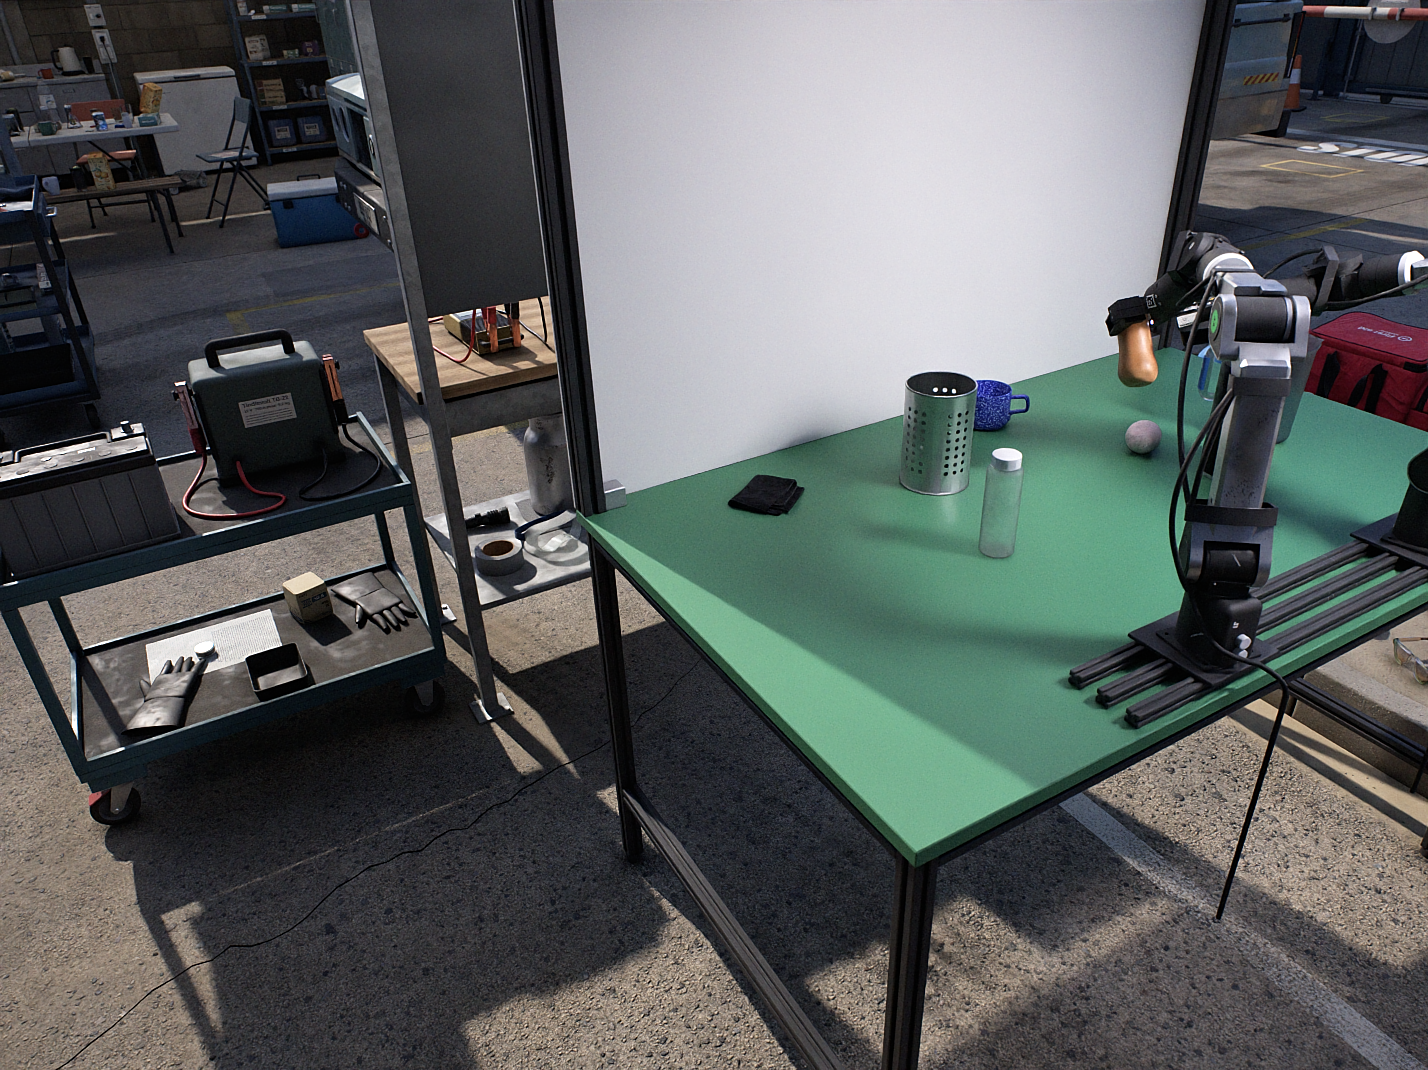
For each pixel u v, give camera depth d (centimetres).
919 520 167.4
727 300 173.1
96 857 222.1
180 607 307.9
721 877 210.7
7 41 888.6
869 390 197.6
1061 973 188.2
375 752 248.1
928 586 150.3
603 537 166.8
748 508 172.4
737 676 134.7
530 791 234.5
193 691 239.1
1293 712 245.1
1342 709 215.6
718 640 140.6
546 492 277.0
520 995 188.6
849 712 126.5
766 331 179.8
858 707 127.2
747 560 158.6
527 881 211.7
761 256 172.8
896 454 189.1
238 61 969.6
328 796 235.6
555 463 272.4
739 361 179.6
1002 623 141.5
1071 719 123.8
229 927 204.5
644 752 244.4
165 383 475.4
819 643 139.1
